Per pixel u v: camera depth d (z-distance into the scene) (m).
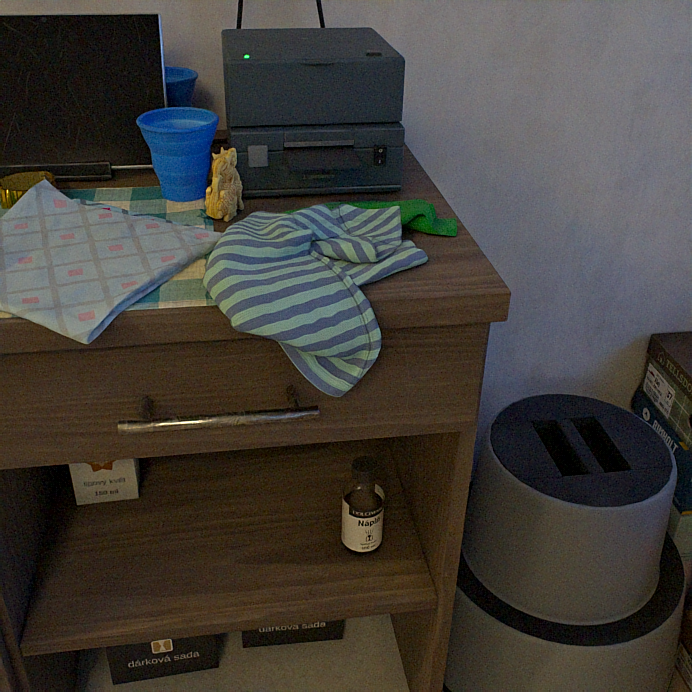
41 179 0.854
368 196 0.865
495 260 1.235
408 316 0.680
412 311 0.678
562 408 1.222
